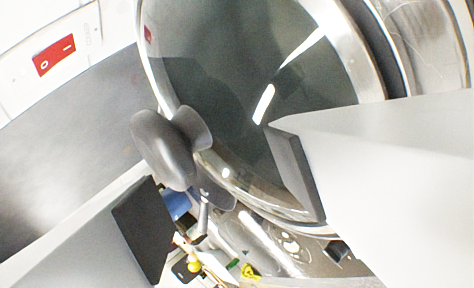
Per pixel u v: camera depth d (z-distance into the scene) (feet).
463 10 0.269
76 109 1.563
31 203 1.917
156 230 0.226
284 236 2.024
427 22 0.237
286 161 0.219
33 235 2.386
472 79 0.269
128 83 1.797
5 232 1.852
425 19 0.237
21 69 0.966
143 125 0.396
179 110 0.461
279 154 0.240
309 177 0.180
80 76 1.371
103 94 1.672
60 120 1.511
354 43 0.264
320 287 2.162
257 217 2.194
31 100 1.193
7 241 1.986
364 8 0.253
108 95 1.725
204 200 2.424
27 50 0.923
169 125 0.400
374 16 0.245
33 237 2.421
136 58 1.643
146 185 0.251
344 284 1.827
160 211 0.258
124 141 2.470
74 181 2.280
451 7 0.223
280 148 0.223
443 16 0.221
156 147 0.390
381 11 0.273
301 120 0.203
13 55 0.878
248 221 2.382
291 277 2.445
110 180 2.966
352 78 0.283
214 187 2.365
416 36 0.254
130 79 1.778
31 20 0.864
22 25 0.844
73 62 1.209
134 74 1.767
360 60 0.269
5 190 1.496
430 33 0.241
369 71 0.269
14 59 0.896
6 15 0.746
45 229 2.533
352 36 0.262
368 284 1.590
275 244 2.250
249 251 2.868
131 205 0.199
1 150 1.228
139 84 1.913
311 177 0.181
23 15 0.814
